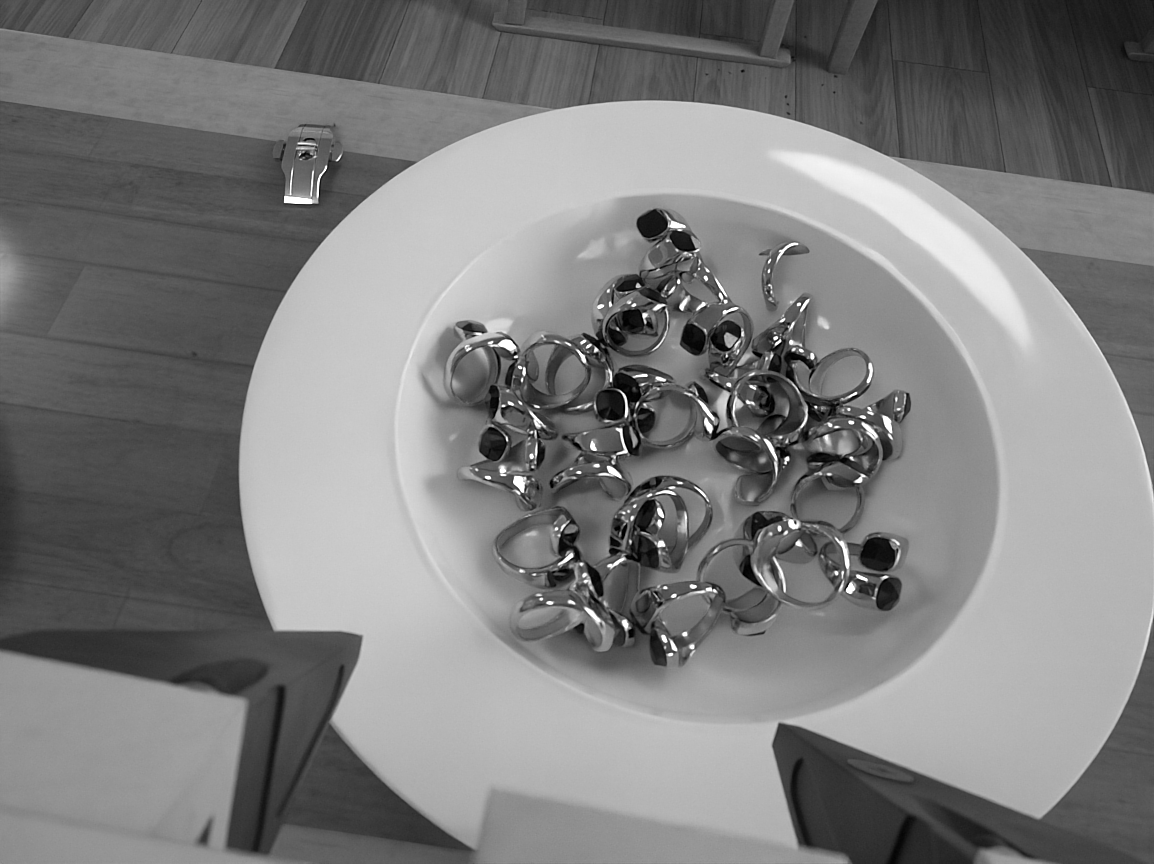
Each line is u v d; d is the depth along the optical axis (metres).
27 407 0.238
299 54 1.420
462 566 0.204
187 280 0.263
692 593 0.192
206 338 0.253
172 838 0.070
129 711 0.077
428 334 0.224
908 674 0.184
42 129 0.290
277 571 0.182
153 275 0.263
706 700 0.193
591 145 0.254
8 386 0.240
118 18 1.435
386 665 0.174
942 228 0.246
